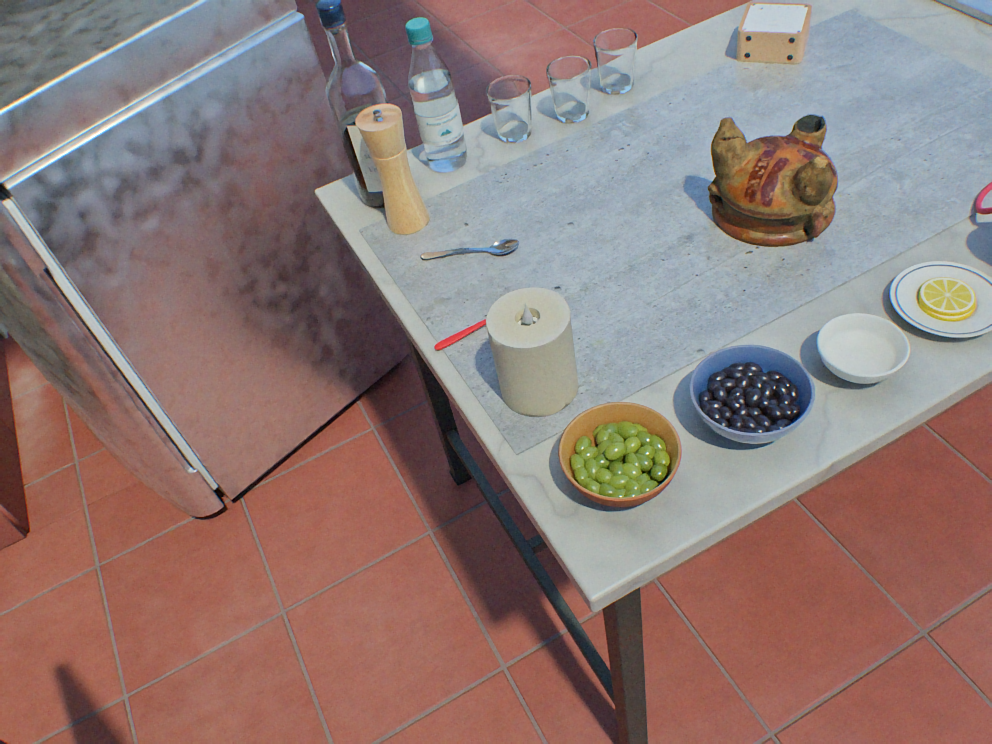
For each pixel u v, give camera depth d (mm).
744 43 1289
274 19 1392
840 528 1590
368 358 1925
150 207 1370
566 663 1502
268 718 1524
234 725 1526
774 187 987
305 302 1706
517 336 838
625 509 820
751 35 1275
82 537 1865
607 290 1024
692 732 1392
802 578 1537
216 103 1370
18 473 1998
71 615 1735
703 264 1027
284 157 1512
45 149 1222
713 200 1065
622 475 808
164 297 1466
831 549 1565
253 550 1769
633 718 1208
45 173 1224
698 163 1160
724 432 813
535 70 2882
